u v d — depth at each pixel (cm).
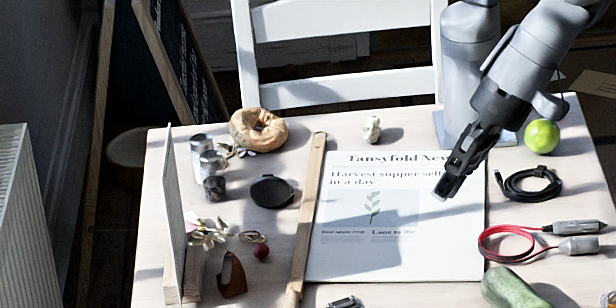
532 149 261.5
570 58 443.0
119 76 429.0
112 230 362.5
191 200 260.5
